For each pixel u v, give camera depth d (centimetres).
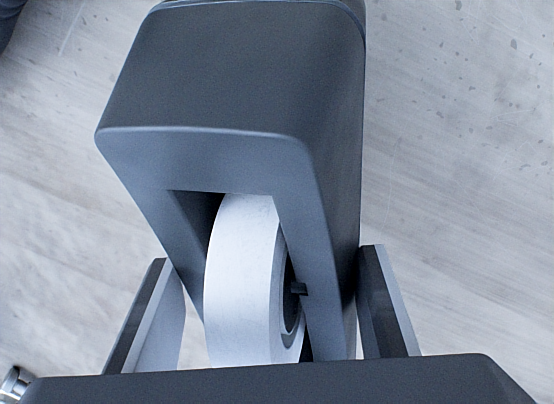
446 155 22.3
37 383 9.9
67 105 23.7
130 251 29.4
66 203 27.7
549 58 19.0
